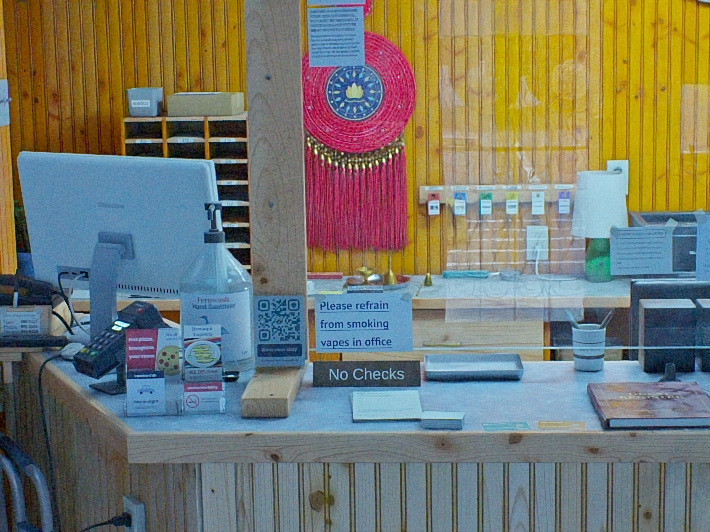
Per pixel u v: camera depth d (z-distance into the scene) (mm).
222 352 3197
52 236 3604
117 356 3063
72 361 3367
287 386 2952
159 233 3444
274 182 3104
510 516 2849
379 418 2833
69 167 3513
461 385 3089
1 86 3876
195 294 3184
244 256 5307
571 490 2833
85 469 3462
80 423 3459
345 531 2872
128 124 5143
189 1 5250
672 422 2755
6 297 3598
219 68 5282
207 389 2929
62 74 5318
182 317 3224
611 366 3224
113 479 3304
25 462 3437
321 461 2769
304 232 3118
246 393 2905
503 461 2749
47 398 3654
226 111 5062
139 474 3165
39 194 3583
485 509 2849
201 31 5266
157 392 2923
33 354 3443
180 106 5082
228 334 3195
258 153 3096
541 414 2861
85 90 5324
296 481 2862
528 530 2851
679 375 3135
